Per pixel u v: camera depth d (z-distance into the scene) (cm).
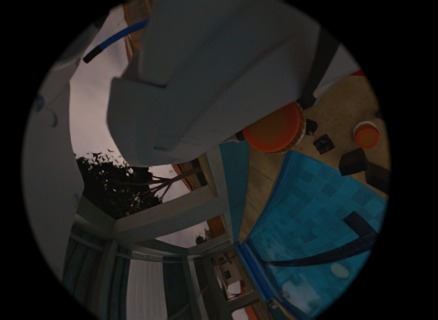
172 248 159.4
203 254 306.3
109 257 46.2
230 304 136.2
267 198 57.9
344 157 8.5
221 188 72.5
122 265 64.6
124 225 69.2
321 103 10.8
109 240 64.1
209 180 62.7
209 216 92.9
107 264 38.4
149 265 107.9
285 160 42.7
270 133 6.0
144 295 50.6
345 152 8.7
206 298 148.9
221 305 138.9
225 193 78.4
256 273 161.8
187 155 8.0
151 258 122.3
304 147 22.5
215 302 154.4
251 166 65.8
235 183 75.7
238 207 106.9
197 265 269.1
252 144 7.9
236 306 123.1
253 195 77.7
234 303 136.5
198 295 131.8
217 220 517.3
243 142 55.7
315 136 17.0
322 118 12.6
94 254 39.0
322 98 9.8
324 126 12.9
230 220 125.0
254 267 180.0
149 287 70.1
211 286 221.2
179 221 80.0
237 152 58.4
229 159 59.2
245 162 66.3
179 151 6.7
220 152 53.9
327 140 12.8
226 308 123.7
